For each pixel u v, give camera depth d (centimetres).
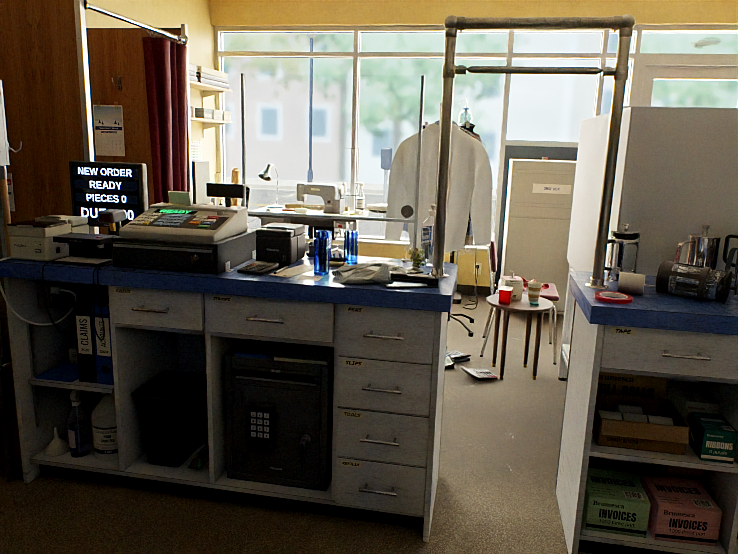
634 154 231.5
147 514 225.9
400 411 207.1
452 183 357.5
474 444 287.3
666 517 202.3
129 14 442.9
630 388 225.6
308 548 209.9
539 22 197.3
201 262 210.4
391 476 212.7
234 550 207.6
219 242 212.9
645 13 501.8
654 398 220.7
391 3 537.0
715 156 226.7
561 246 496.7
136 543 209.6
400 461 210.9
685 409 212.1
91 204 254.6
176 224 218.6
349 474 215.6
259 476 230.7
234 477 232.6
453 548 212.3
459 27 202.5
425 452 208.4
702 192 230.0
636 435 199.4
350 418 211.1
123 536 213.0
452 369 383.4
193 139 552.7
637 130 229.7
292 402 221.7
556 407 331.7
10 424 264.4
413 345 201.4
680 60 509.9
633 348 188.3
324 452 223.2
